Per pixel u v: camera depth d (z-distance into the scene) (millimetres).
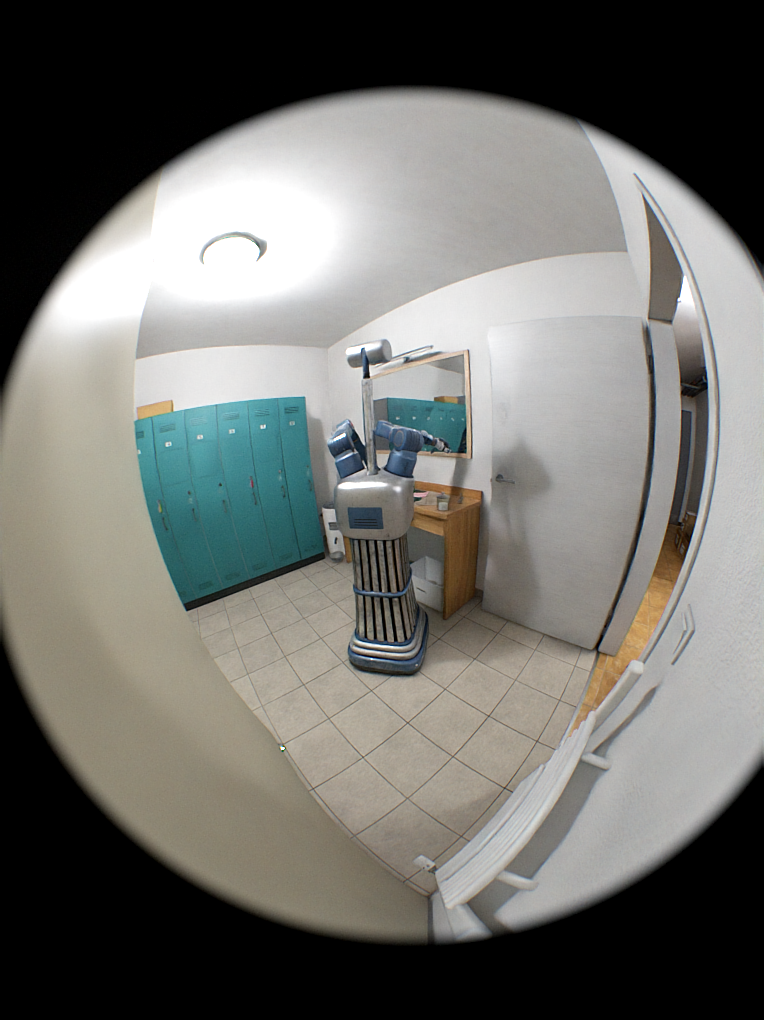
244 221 451
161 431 1356
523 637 1566
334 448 1198
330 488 3254
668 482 854
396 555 1237
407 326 1826
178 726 174
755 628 67
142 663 179
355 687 1266
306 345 2482
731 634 108
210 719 303
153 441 1322
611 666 1142
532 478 1385
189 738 180
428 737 957
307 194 419
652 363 782
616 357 851
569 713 939
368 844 409
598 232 502
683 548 2037
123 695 100
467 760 814
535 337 1101
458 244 921
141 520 373
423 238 877
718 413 198
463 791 660
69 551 92
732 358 109
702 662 148
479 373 1549
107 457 215
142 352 1138
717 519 217
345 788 675
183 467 1575
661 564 2075
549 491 1332
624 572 1125
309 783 671
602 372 933
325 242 822
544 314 1101
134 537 310
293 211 508
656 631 371
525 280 1071
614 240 502
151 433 1291
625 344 789
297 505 2457
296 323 1844
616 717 368
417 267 1193
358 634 1404
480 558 1973
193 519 1716
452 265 1159
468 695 1187
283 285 1167
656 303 494
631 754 188
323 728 984
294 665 1389
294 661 1422
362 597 1317
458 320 1505
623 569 1106
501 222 670
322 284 1280
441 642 1610
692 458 2566
